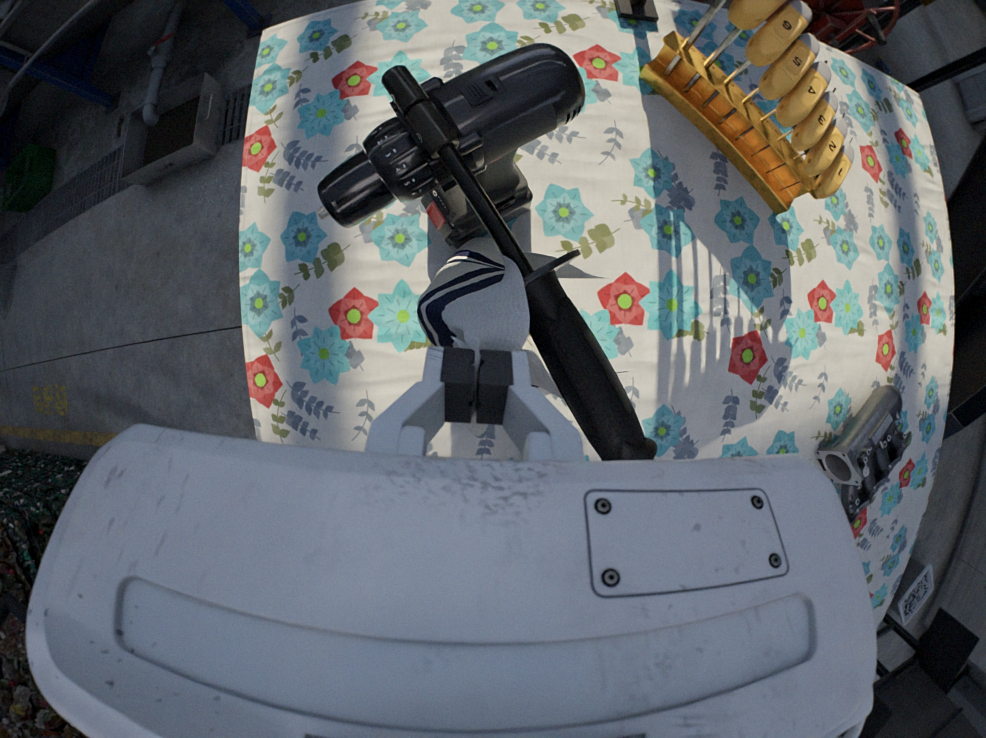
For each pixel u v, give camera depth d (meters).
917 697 0.674
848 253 0.429
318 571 0.059
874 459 0.438
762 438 0.472
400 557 0.064
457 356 0.117
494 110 0.207
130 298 1.323
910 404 0.458
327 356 0.468
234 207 1.265
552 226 0.441
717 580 0.063
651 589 0.062
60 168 1.214
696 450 0.475
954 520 1.418
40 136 1.167
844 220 0.422
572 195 0.435
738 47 0.389
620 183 0.431
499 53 0.408
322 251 0.450
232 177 1.247
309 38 0.403
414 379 0.470
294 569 0.059
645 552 0.067
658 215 0.435
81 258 1.296
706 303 0.449
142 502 0.060
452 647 0.055
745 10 0.173
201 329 1.336
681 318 0.452
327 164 0.434
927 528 1.421
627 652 0.055
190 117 1.180
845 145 0.273
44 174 1.210
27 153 1.011
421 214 0.442
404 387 0.472
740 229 0.433
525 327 0.142
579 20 0.396
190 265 1.299
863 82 0.376
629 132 0.421
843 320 0.444
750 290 0.444
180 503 0.062
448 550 0.066
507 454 0.480
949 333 0.435
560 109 0.218
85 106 1.157
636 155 0.425
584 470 0.081
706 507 0.075
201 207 1.264
